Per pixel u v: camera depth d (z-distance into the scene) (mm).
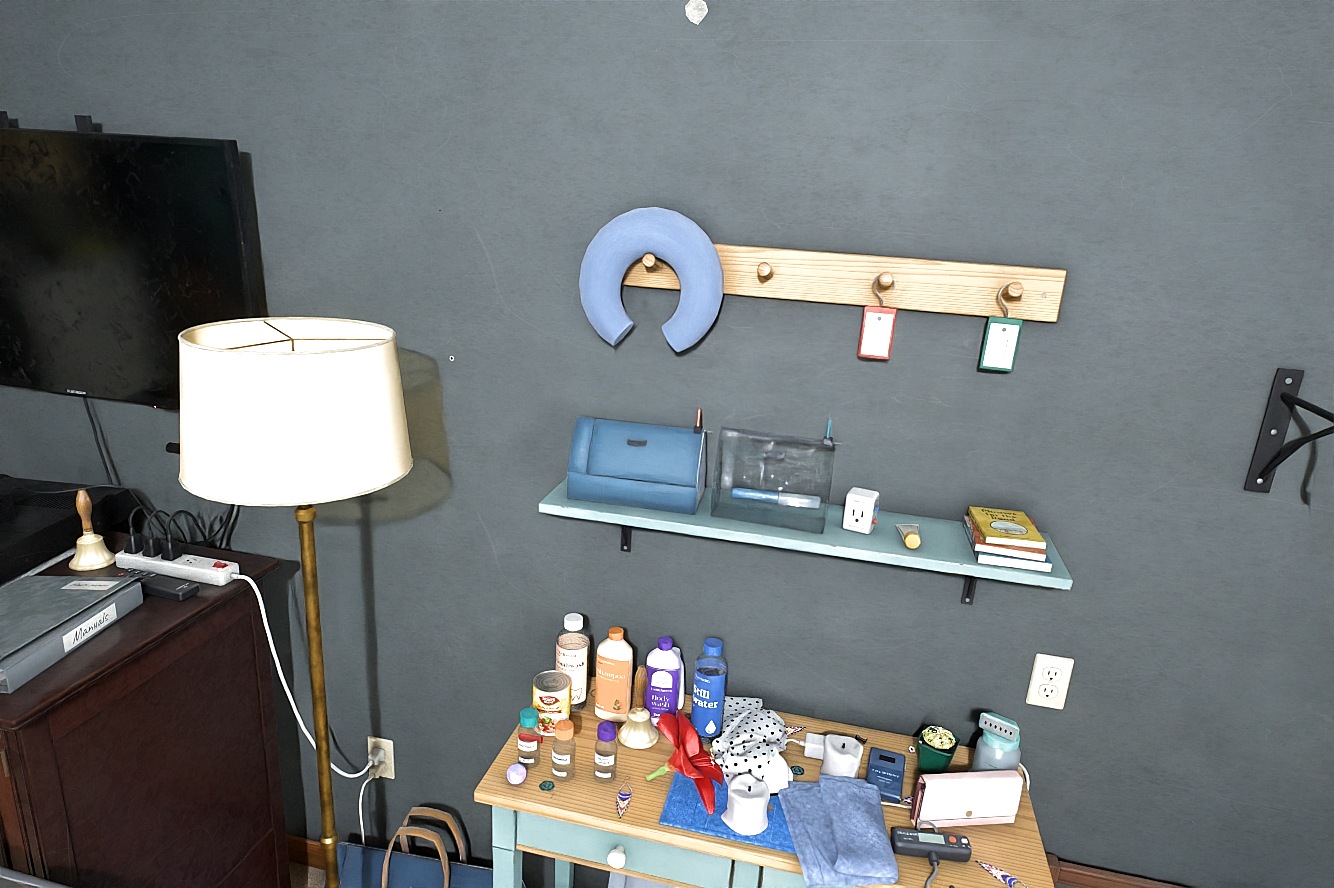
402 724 2057
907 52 1399
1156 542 1525
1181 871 1690
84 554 1677
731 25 1450
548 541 1818
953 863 1398
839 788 1509
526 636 1900
